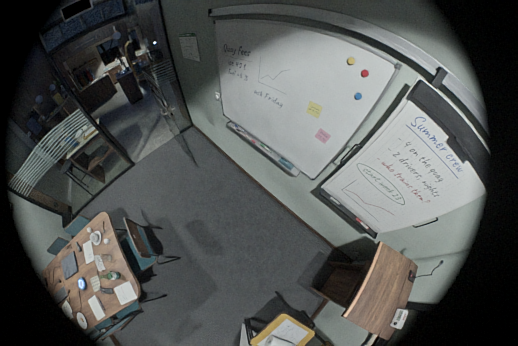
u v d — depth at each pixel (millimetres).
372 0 171
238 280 1163
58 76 490
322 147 739
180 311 857
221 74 1001
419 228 388
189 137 2408
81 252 551
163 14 963
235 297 1036
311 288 1032
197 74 1295
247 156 1607
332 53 404
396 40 201
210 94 1360
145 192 1731
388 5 146
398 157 376
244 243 1430
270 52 600
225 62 879
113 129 2589
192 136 2424
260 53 644
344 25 290
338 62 411
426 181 289
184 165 2049
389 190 467
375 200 561
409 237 461
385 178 465
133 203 1604
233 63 834
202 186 1855
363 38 288
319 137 716
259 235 1491
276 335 498
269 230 1527
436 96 162
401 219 448
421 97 207
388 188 468
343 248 1181
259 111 966
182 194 1765
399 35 186
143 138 2390
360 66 356
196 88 1517
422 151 277
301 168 995
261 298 1032
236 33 644
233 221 1588
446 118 155
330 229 1180
